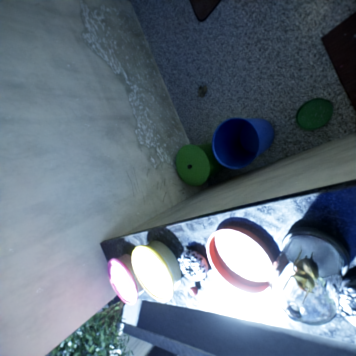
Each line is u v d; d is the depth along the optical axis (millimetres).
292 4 1000
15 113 857
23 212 779
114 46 1317
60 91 1002
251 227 411
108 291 890
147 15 1489
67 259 824
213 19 1223
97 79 1160
